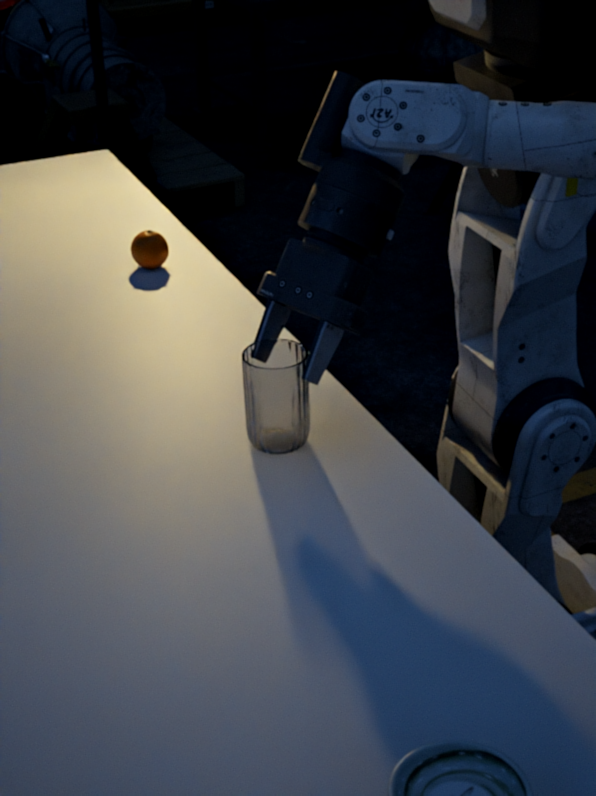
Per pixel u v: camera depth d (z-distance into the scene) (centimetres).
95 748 90.6
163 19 634.9
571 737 90.6
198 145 423.6
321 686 95.8
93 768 88.9
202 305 155.6
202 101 491.4
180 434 128.7
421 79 482.9
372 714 93.1
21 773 88.6
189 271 164.8
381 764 88.7
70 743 91.1
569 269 143.6
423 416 284.5
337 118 122.3
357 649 99.4
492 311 157.0
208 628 101.9
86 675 97.3
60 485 120.8
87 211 184.6
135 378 139.4
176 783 87.5
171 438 128.0
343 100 122.2
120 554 110.9
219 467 123.1
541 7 123.1
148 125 394.2
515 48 127.4
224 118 485.9
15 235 177.0
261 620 102.7
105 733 91.9
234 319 152.0
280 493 118.9
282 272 123.2
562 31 125.9
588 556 181.9
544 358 151.5
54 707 94.3
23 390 137.4
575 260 142.7
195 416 131.8
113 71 381.8
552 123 117.5
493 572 107.7
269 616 103.1
